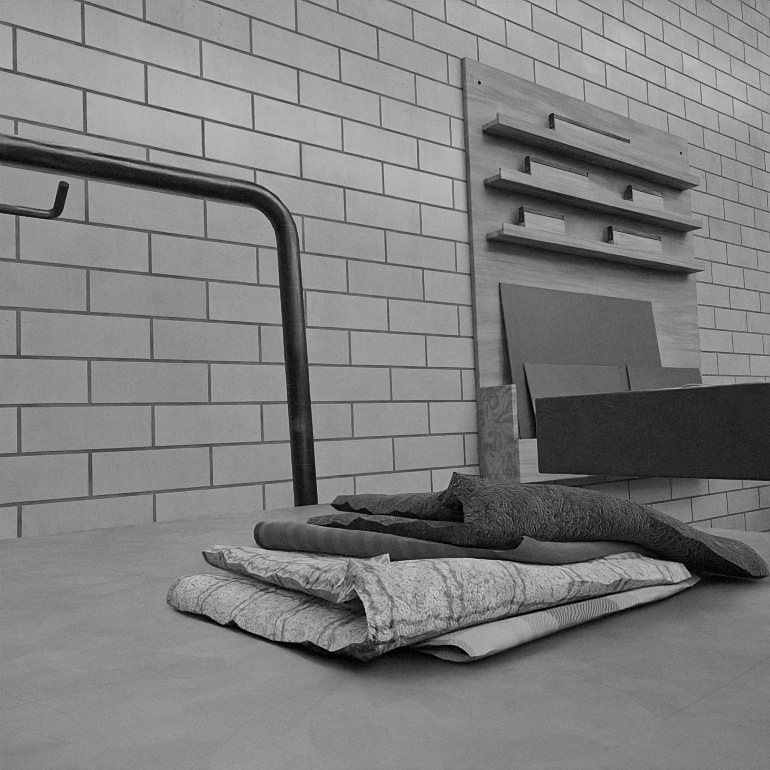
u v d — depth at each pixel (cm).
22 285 132.8
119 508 140.1
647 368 240.1
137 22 149.4
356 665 24.2
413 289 188.5
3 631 30.6
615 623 28.1
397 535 32.4
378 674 23.3
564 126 221.5
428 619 24.1
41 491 132.2
